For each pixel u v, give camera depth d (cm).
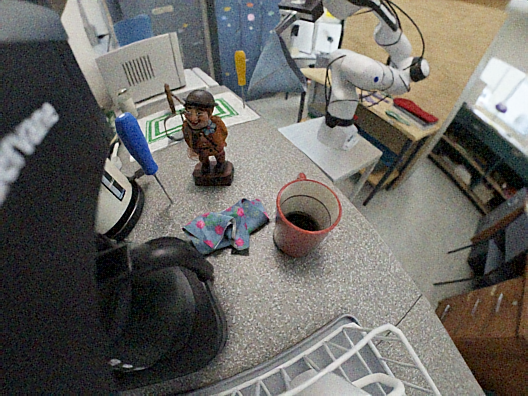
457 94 65.6
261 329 20.2
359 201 145.2
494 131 92.7
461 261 105.7
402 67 47.2
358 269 24.9
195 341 15.9
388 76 44.9
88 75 46.2
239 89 233.7
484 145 131.1
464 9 33.7
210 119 26.5
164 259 10.3
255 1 136.9
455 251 104.2
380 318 20.1
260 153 40.3
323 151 68.7
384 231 127.7
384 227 129.9
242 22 155.4
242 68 41.0
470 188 143.0
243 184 34.6
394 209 140.6
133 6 99.8
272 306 22.1
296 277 24.5
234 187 34.2
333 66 49.9
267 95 265.3
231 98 59.3
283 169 37.2
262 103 254.3
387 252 26.3
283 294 23.0
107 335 6.8
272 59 42.7
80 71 6.1
